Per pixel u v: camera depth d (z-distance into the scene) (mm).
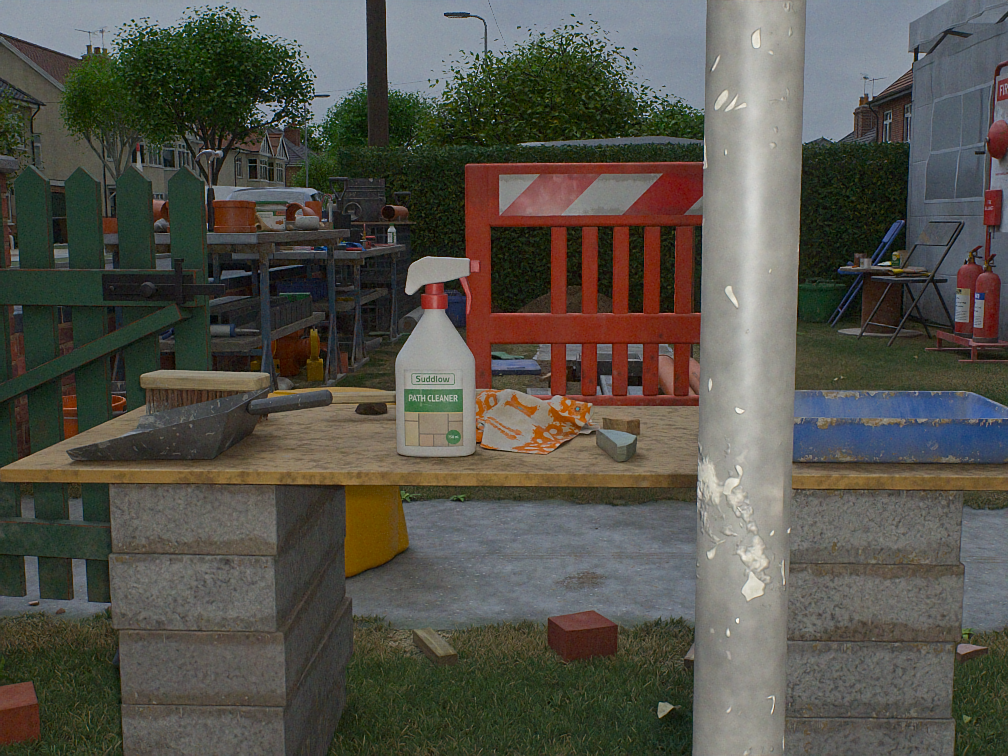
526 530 3013
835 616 1391
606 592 2507
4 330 2235
